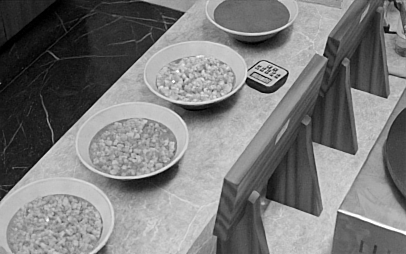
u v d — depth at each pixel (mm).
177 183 1495
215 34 1847
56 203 1388
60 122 3334
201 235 1412
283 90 1691
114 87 1711
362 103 1875
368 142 1776
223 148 1563
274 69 1707
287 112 1344
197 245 1410
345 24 1532
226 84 1617
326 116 1714
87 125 1517
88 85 3513
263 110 1644
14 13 3585
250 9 1825
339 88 1648
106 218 1352
